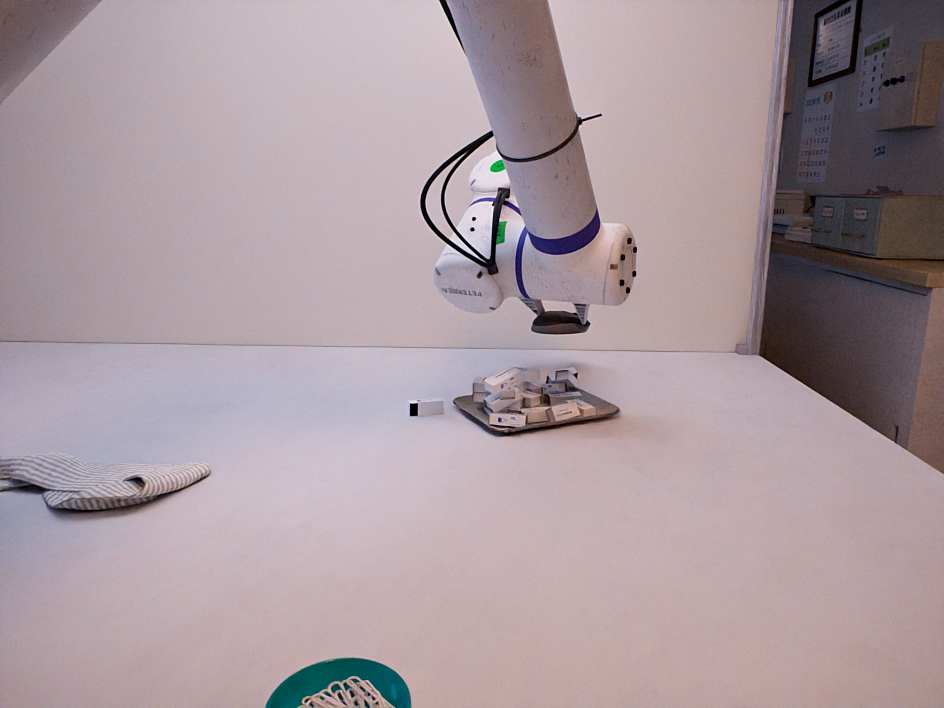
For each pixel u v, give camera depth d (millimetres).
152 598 517
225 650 460
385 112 1247
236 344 1354
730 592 533
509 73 620
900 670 445
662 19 1198
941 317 1426
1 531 613
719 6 1191
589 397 1003
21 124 1267
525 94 637
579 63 1219
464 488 717
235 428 887
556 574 557
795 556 587
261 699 416
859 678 438
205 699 415
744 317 1316
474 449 824
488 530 629
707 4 1191
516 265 846
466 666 448
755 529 634
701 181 1260
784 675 441
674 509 673
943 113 2081
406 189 1277
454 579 549
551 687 430
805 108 3071
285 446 827
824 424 922
